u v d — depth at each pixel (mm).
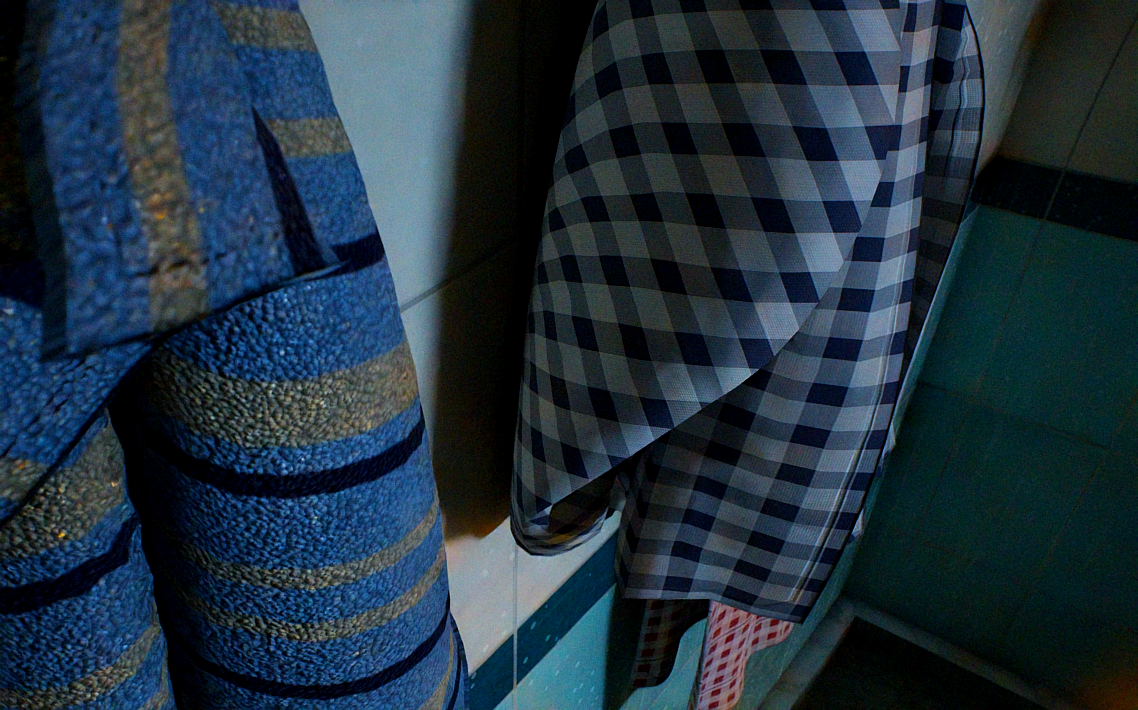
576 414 414
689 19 324
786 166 322
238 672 257
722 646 843
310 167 187
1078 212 1230
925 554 1675
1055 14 1138
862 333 372
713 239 344
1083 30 1130
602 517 525
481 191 423
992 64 1035
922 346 1409
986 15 934
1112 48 1123
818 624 1786
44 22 97
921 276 436
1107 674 1563
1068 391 1361
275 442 211
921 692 1741
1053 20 1142
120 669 229
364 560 242
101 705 232
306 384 207
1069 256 1265
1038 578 1553
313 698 264
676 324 365
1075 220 1237
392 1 337
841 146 316
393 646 267
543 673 749
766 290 343
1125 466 1364
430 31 358
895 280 370
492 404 509
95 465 201
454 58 374
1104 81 1142
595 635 809
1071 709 1621
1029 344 1362
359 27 330
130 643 228
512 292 478
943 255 422
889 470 1631
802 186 323
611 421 403
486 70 392
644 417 394
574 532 505
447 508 519
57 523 201
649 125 347
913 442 1572
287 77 177
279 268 134
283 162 145
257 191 133
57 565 208
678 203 348
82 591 212
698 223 345
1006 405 1434
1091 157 1189
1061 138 1199
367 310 213
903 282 373
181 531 229
